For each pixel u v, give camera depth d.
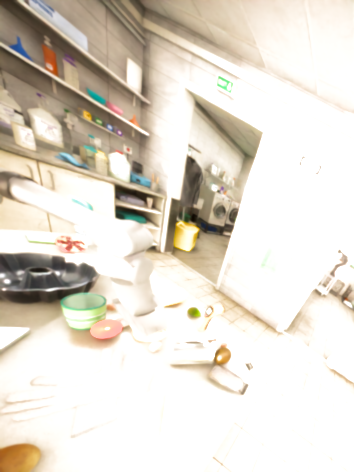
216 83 1.491
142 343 0.569
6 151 1.090
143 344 0.568
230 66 1.429
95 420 0.375
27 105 1.313
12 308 0.471
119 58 1.545
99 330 0.487
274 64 1.287
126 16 1.440
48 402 0.363
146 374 0.496
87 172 1.418
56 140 1.406
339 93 1.202
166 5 1.346
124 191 2.096
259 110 1.494
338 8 0.784
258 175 1.676
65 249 0.712
